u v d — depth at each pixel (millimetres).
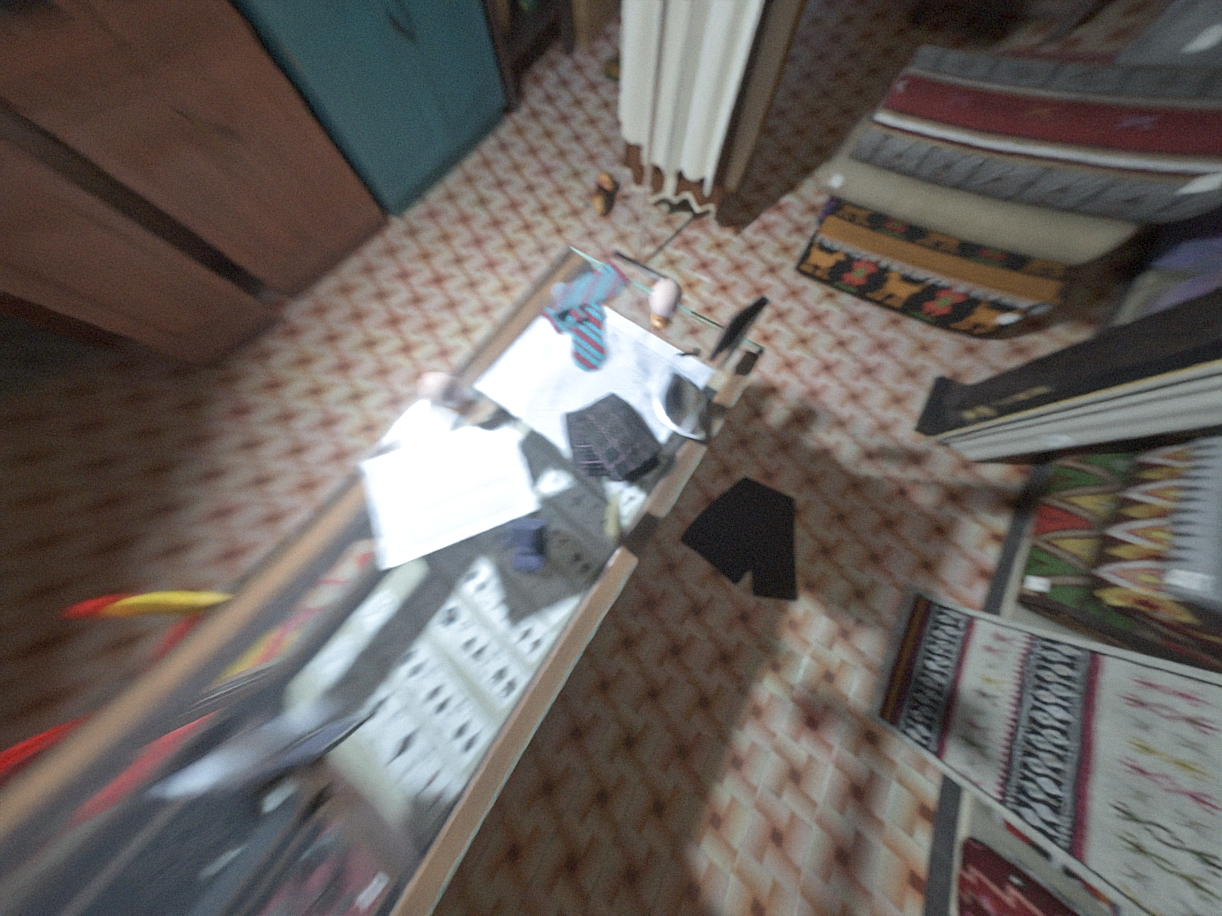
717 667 1163
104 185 1387
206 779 351
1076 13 2027
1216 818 762
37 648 1225
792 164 1949
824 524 1316
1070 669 949
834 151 1966
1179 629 976
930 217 1367
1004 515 1326
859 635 1194
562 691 1144
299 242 1546
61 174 1333
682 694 1139
